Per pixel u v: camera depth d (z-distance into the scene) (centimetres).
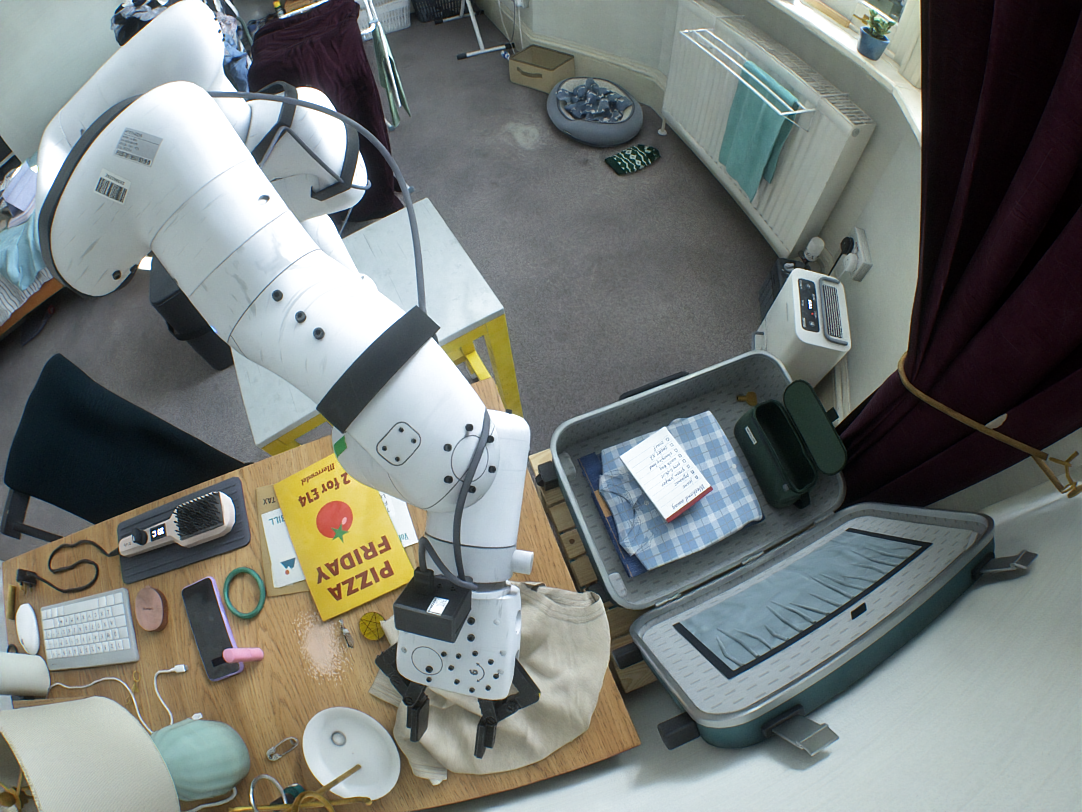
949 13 35.1
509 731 48.9
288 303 24.1
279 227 24.3
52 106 171.0
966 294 50.8
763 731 37.5
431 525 37.1
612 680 53.3
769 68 119.5
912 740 24.1
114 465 80.0
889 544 60.2
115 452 80.2
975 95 41.7
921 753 21.7
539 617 54.2
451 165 198.8
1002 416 51.7
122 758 24.2
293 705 50.8
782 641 51.0
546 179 192.8
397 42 261.8
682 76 163.4
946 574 42.2
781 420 90.9
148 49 20.0
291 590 57.6
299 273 25.0
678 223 181.5
